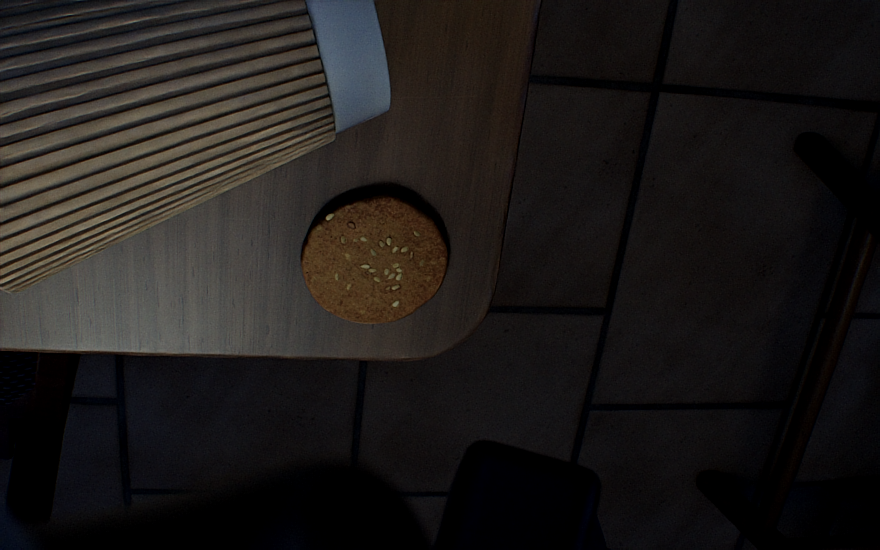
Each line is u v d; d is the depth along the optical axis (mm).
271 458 1379
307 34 267
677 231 1296
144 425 1327
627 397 1412
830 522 1600
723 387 1428
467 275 400
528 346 1348
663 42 1175
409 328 408
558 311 1331
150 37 254
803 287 1366
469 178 380
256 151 284
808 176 1284
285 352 405
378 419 1371
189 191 283
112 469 1354
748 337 1392
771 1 1166
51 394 744
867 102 1247
